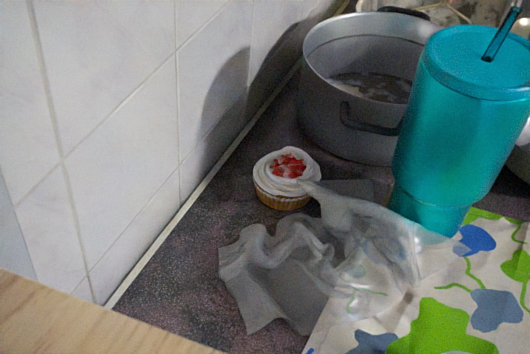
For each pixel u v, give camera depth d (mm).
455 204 628
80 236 530
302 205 727
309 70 747
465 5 1048
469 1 1058
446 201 625
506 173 785
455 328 628
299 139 805
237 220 709
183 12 543
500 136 559
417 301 648
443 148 577
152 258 666
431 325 629
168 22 526
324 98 741
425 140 584
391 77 899
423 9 1030
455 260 687
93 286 587
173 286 644
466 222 725
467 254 693
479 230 718
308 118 787
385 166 781
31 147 419
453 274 674
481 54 558
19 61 376
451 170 592
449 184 606
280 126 820
